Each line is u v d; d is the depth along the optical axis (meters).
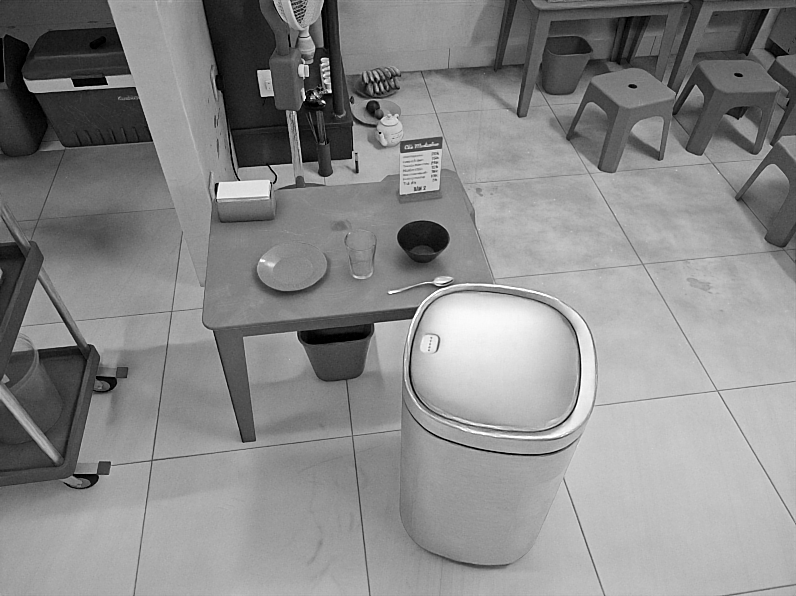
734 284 1.992
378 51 2.831
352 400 1.684
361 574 1.376
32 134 2.415
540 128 2.601
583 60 2.653
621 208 2.248
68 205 2.238
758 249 2.106
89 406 1.534
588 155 2.471
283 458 1.566
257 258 1.393
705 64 2.445
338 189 1.565
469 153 2.475
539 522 1.255
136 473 1.536
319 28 2.717
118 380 1.723
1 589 1.350
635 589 1.360
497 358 1.078
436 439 1.032
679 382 1.733
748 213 2.235
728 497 1.505
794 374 1.754
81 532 1.436
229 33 2.021
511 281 1.994
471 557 1.341
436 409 1.012
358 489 1.513
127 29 1.366
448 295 1.184
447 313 1.150
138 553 1.405
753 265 2.052
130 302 1.921
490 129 2.593
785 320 1.890
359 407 1.669
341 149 2.402
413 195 1.550
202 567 1.384
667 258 2.072
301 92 1.833
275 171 2.384
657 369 1.762
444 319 1.139
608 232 2.159
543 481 1.083
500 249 2.096
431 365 1.069
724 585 1.367
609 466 1.558
